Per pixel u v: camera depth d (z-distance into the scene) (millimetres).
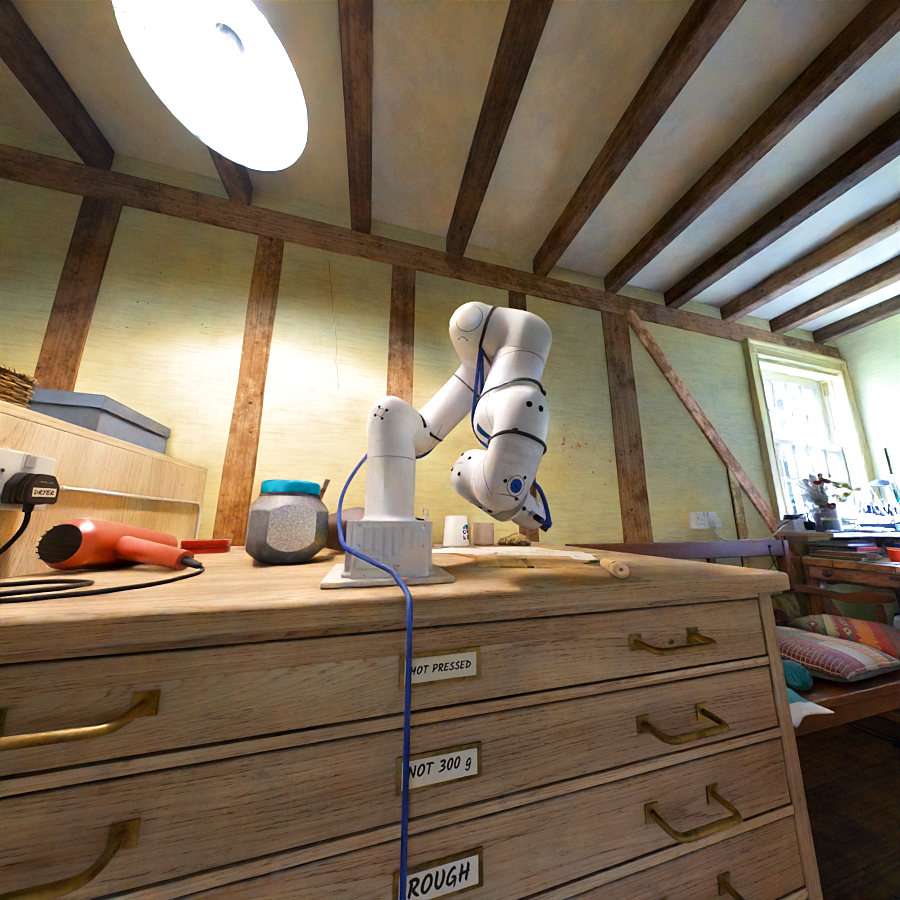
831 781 1117
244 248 1195
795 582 1695
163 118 1032
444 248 1447
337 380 1204
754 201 1291
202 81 666
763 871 426
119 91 967
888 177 1200
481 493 386
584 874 363
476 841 338
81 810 262
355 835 311
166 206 1135
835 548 1613
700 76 930
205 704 296
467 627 375
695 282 1624
